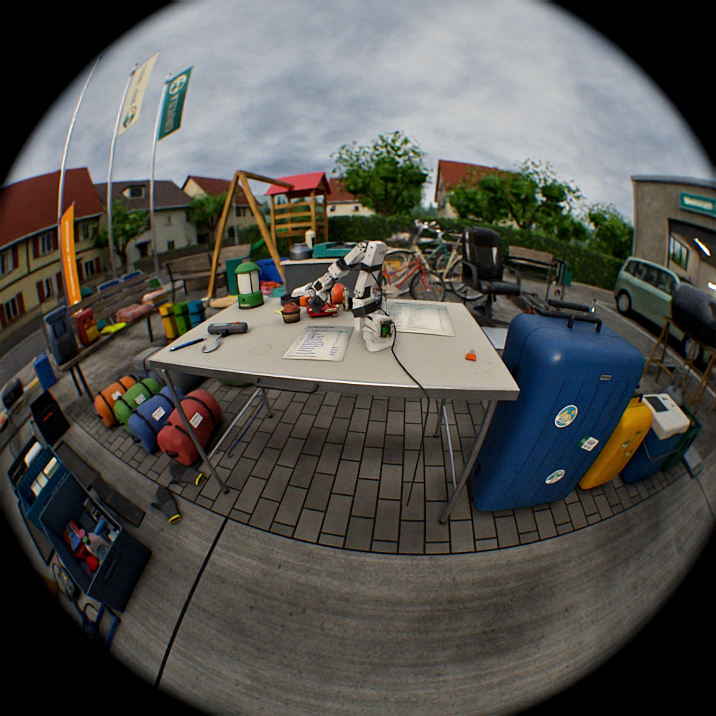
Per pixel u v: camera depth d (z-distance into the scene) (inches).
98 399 41.16
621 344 19.63
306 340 26.99
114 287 68.91
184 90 87.25
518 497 29.15
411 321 31.75
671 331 82.56
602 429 22.08
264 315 35.18
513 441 25.05
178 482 35.87
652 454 22.32
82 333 48.32
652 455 22.36
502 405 29.25
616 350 18.62
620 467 26.69
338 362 23.01
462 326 30.75
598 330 22.81
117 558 13.72
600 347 19.18
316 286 27.29
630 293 130.58
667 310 85.58
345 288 34.42
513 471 26.54
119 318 70.58
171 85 80.77
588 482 28.80
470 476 37.33
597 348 19.11
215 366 22.25
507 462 26.32
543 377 20.83
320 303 25.45
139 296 83.32
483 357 23.51
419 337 27.73
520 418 24.05
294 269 60.37
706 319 20.57
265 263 179.31
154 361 23.36
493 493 29.06
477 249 99.64
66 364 39.56
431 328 29.73
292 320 31.74
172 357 23.85
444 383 19.80
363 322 26.72
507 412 27.42
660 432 21.02
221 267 234.77
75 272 68.99
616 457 25.32
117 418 42.07
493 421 31.61
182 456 37.85
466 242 97.99
